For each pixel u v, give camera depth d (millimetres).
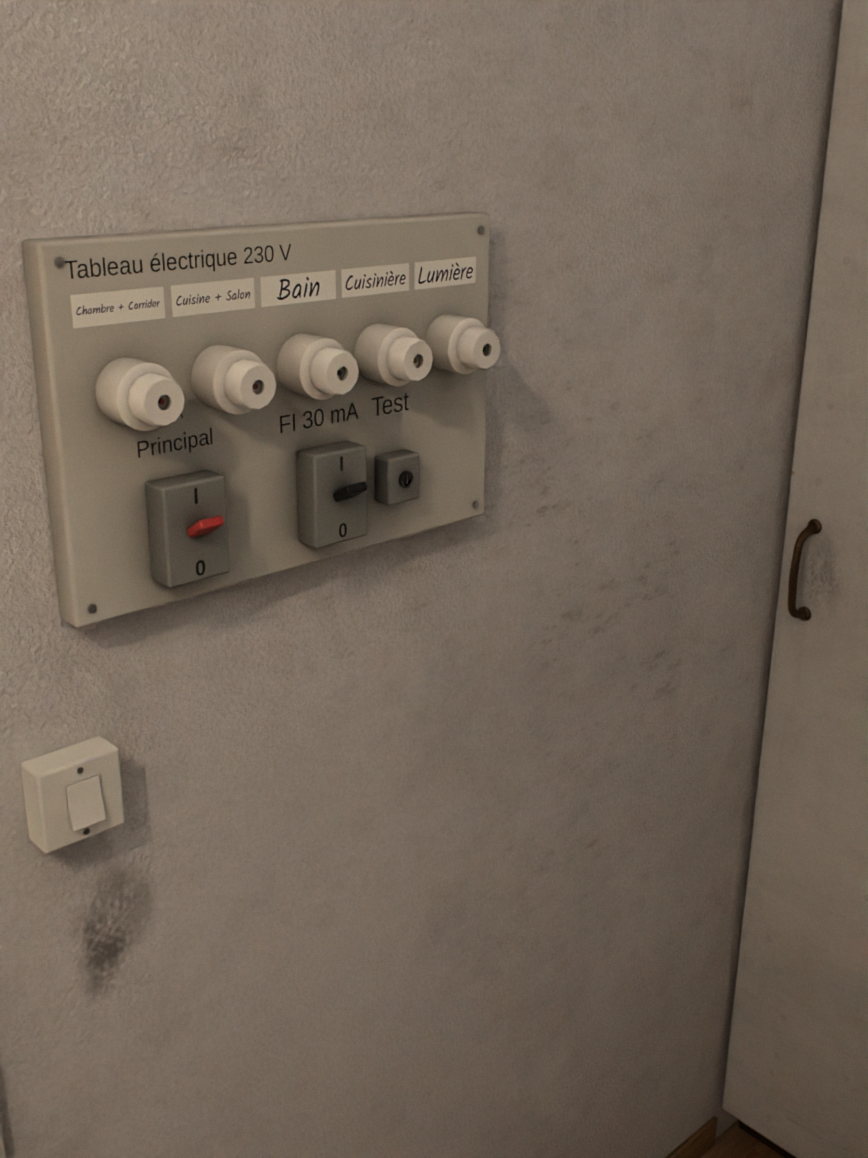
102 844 1117
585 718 1571
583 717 1567
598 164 1324
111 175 959
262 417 1077
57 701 1047
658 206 1409
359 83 1092
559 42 1241
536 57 1225
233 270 1020
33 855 1071
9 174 906
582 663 1536
